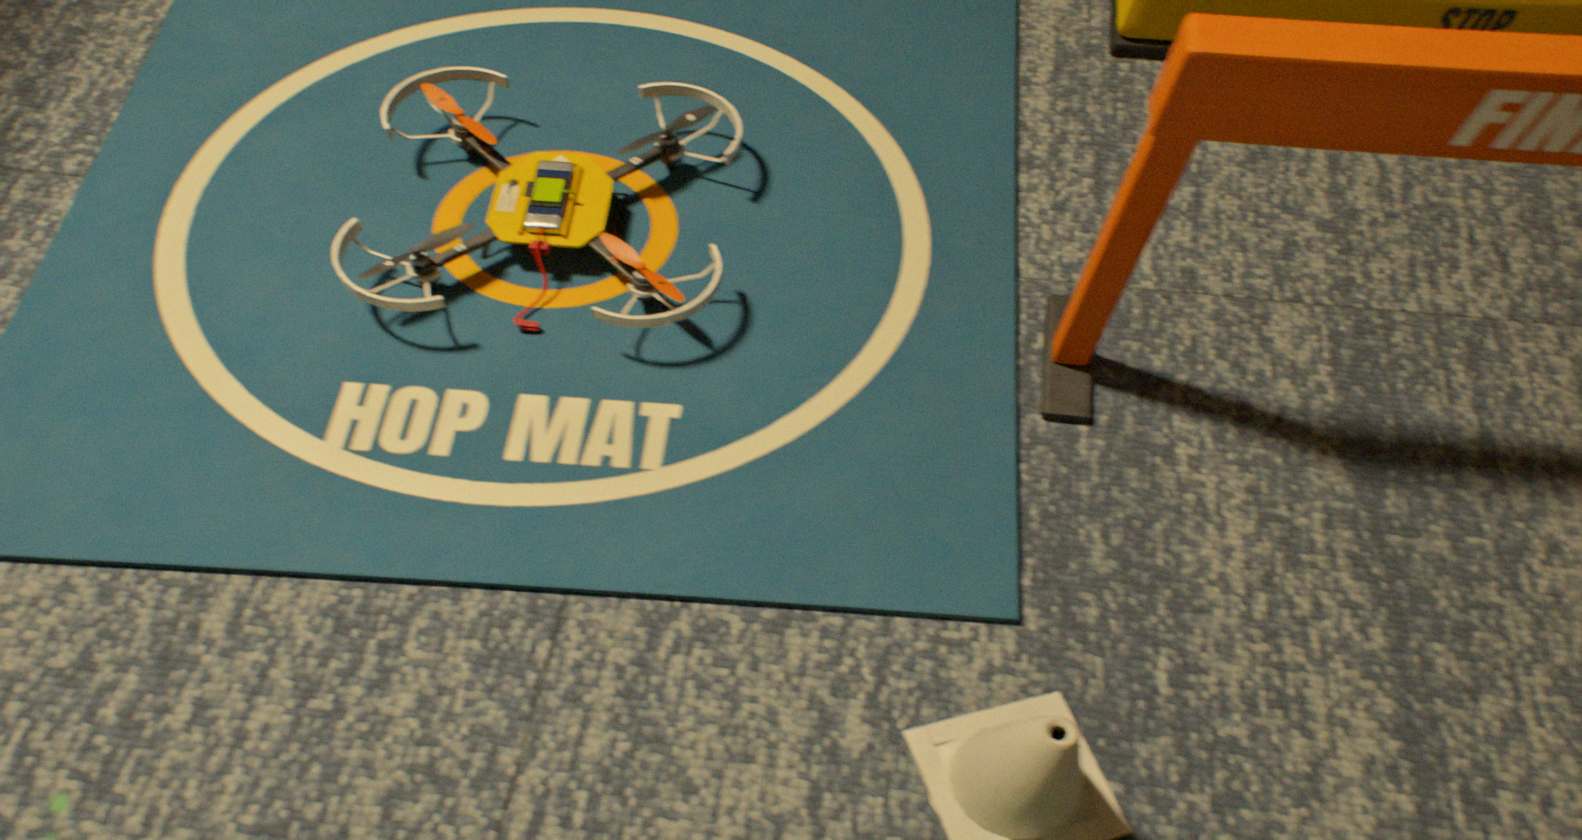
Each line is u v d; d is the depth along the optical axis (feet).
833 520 2.073
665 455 2.132
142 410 2.155
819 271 2.360
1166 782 1.874
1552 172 2.556
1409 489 2.156
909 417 2.187
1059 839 1.815
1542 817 1.867
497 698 1.915
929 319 2.305
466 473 2.104
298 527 2.043
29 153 2.482
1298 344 2.316
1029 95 2.652
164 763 1.856
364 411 2.164
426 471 2.104
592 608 1.998
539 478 2.102
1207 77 1.590
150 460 2.103
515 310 2.291
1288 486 2.153
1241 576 2.058
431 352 2.236
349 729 1.886
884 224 2.427
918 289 2.341
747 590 2.000
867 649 1.972
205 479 2.086
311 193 2.428
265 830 1.808
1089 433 2.201
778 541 2.049
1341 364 2.294
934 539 2.058
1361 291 2.386
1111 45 2.702
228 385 2.186
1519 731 1.934
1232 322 2.341
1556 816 1.869
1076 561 2.065
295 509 2.060
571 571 2.011
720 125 2.558
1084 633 1.996
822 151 2.527
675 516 2.069
